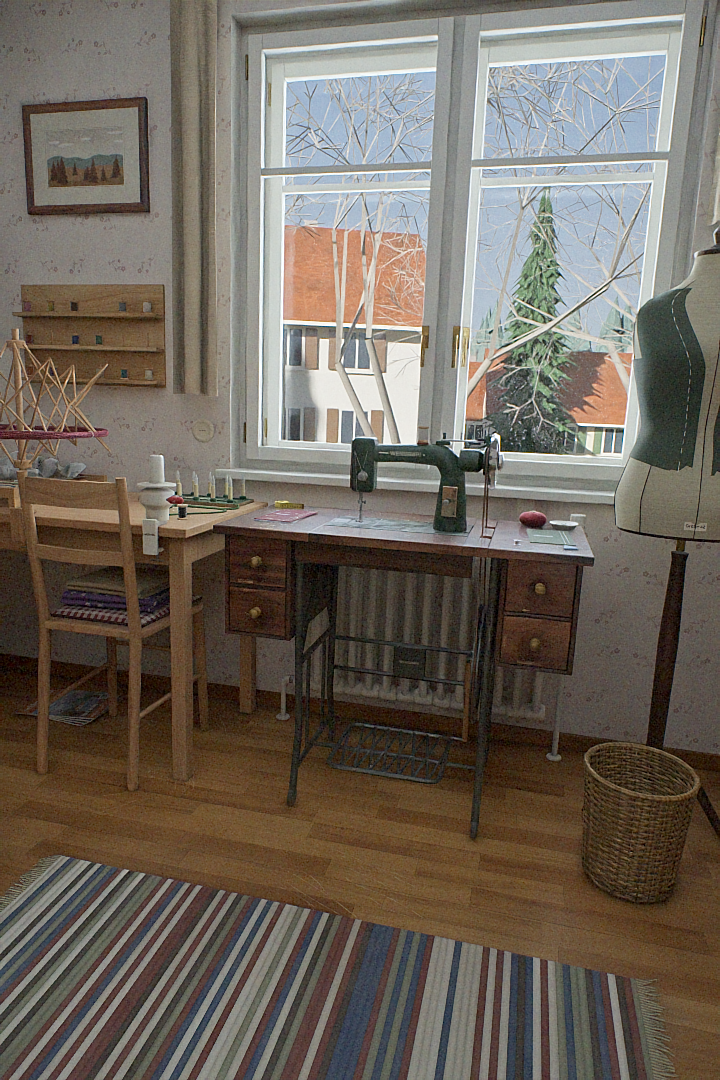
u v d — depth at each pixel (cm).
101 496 176.7
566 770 213.3
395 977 132.4
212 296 220.0
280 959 135.6
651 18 189.9
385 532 175.2
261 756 214.4
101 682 265.1
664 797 148.2
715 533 165.9
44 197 235.2
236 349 235.1
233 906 149.3
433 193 210.8
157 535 181.4
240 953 136.7
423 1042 119.0
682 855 157.2
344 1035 119.8
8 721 230.6
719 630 209.5
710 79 187.9
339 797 193.6
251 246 227.2
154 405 240.8
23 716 234.6
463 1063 115.5
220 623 250.1
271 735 228.2
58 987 127.1
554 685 224.8
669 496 166.9
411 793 197.1
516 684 214.8
